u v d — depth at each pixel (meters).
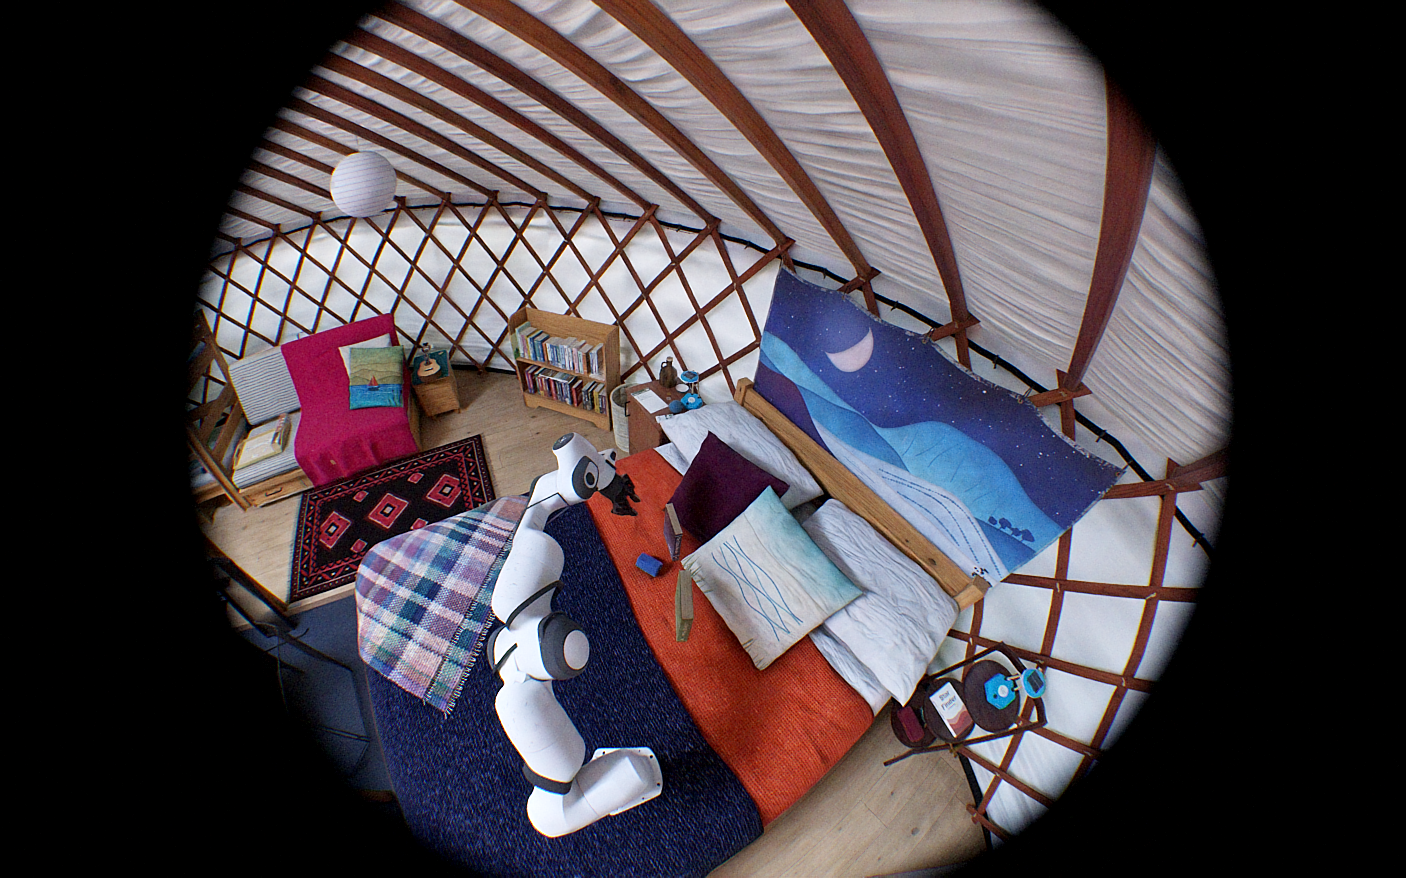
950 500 1.129
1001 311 0.772
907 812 0.944
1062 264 0.413
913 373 1.130
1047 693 0.817
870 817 0.947
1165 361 0.333
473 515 1.253
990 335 1.019
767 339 1.686
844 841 0.871
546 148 1.218
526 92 0.708
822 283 1.487
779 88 0.461
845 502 1.500
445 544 1.126
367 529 1.632
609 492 0.956
